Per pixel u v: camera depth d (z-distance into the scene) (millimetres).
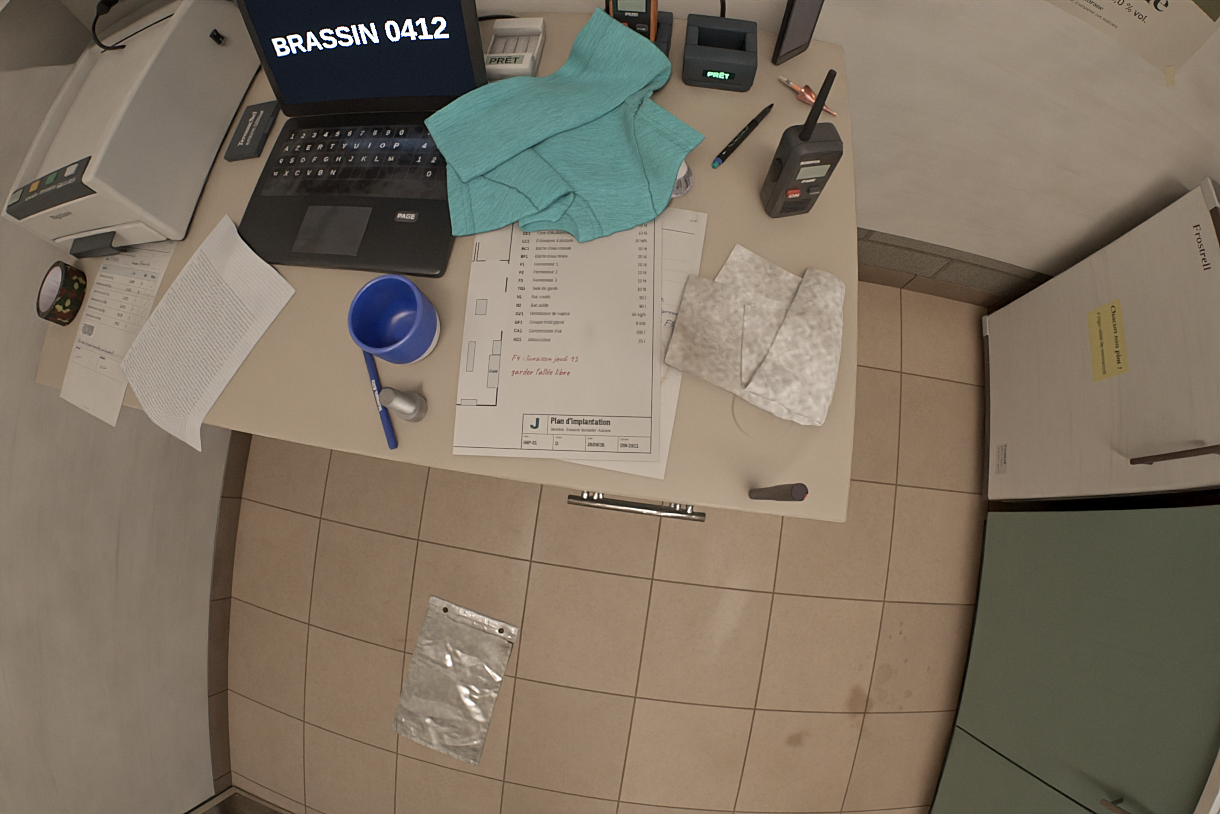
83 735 617
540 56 590
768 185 504
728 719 1125
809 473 493
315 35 467
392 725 1145
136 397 540
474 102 534
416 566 1216
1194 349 517
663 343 518
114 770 679
